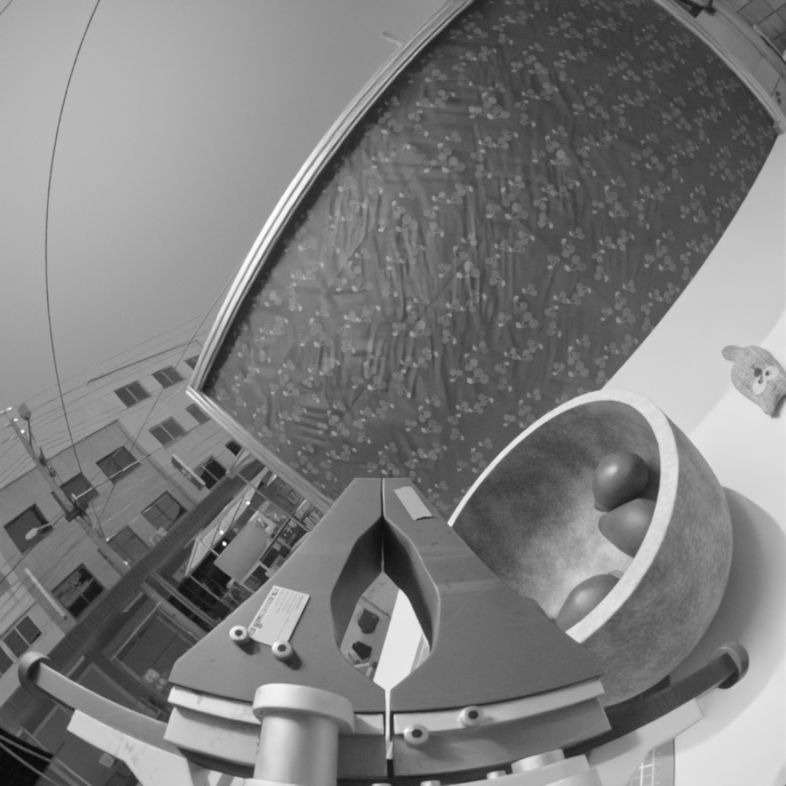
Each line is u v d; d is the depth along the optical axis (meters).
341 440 0.815
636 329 0.593
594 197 0.532
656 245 0.529
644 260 0.546
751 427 0.261
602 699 0.157
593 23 0.376
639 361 0.574
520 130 0.521
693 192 0.465
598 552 0.361
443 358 0.702
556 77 0.458
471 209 0.596
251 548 7.550
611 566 0.326
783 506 0.174
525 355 0.664
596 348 0.625
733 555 0.202
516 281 0.622
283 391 0.806
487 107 0.517
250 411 0.847
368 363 0.739
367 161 0.602
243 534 7.704
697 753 0.088
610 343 0.615
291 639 0.057
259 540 7.872
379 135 0.578
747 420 0.271
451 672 0.051
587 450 0.398
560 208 0.557
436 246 0.633
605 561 0.340
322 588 0.071
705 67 0.328
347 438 0.809
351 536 0.089
